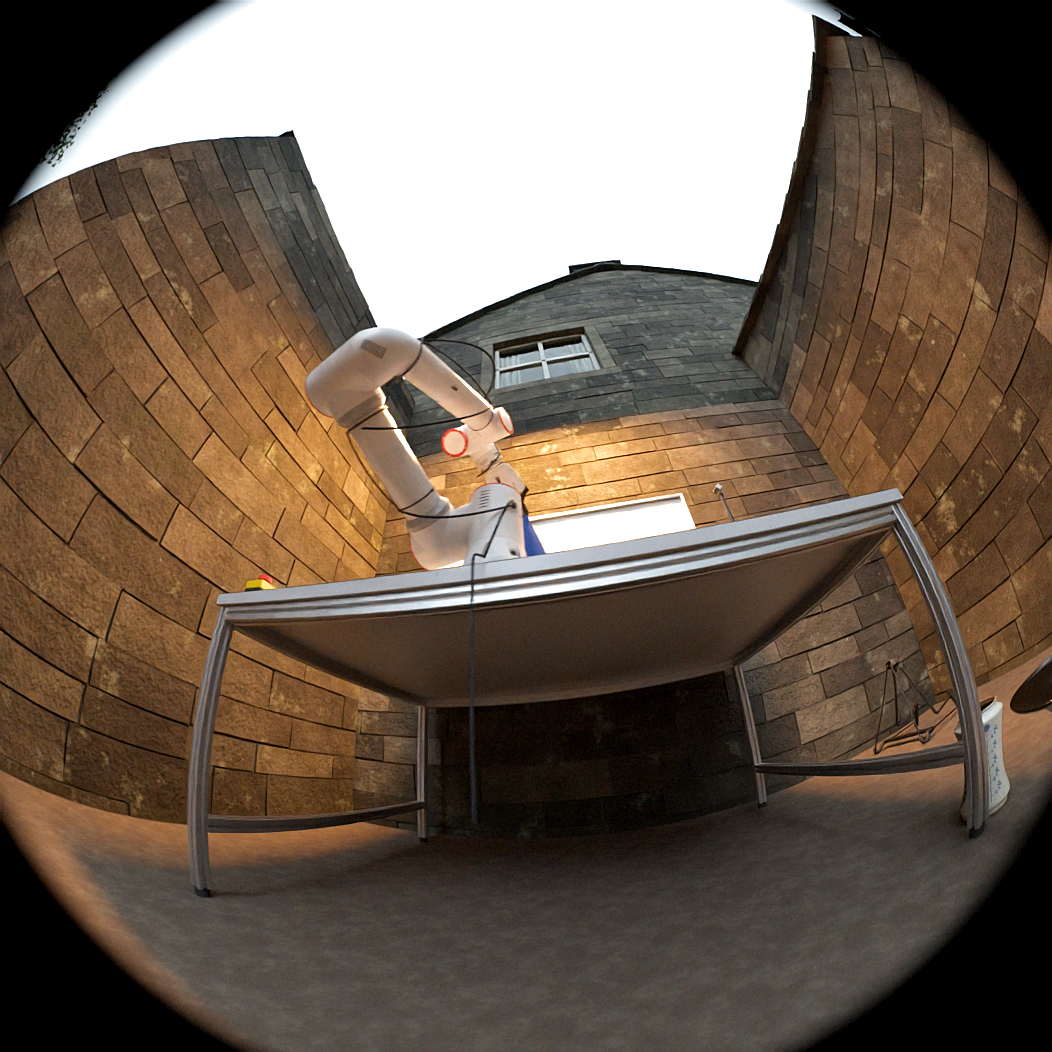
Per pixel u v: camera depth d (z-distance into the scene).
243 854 0.566
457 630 0.796
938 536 1.111
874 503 0.493
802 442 2.364
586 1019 0.138
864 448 1.722
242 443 1.367
